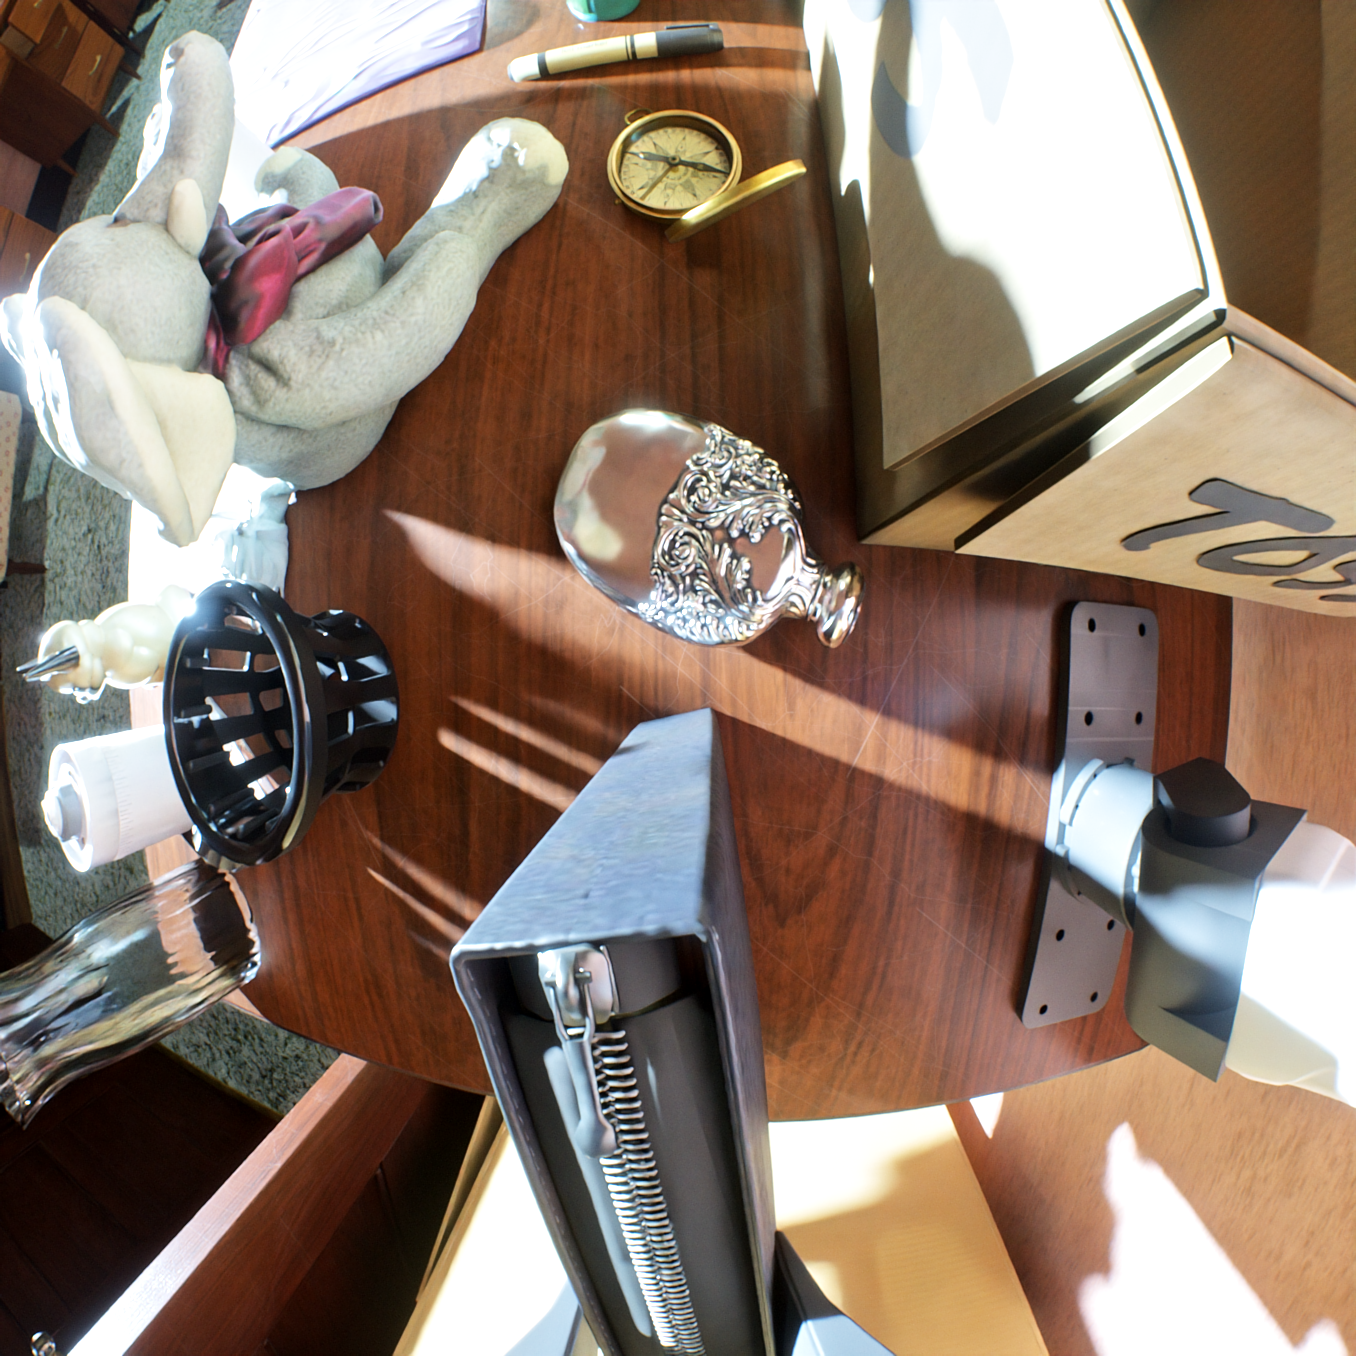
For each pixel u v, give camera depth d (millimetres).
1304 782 172
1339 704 147
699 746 180
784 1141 544
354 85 261
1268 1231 114
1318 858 85
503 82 258
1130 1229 231
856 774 263
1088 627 240
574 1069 65
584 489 248
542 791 280
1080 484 88
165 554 304
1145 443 66
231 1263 240
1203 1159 187
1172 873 132
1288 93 78
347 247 204
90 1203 649
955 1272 326
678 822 108
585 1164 75
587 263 262
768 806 268
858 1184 463
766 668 265
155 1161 880
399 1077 556
